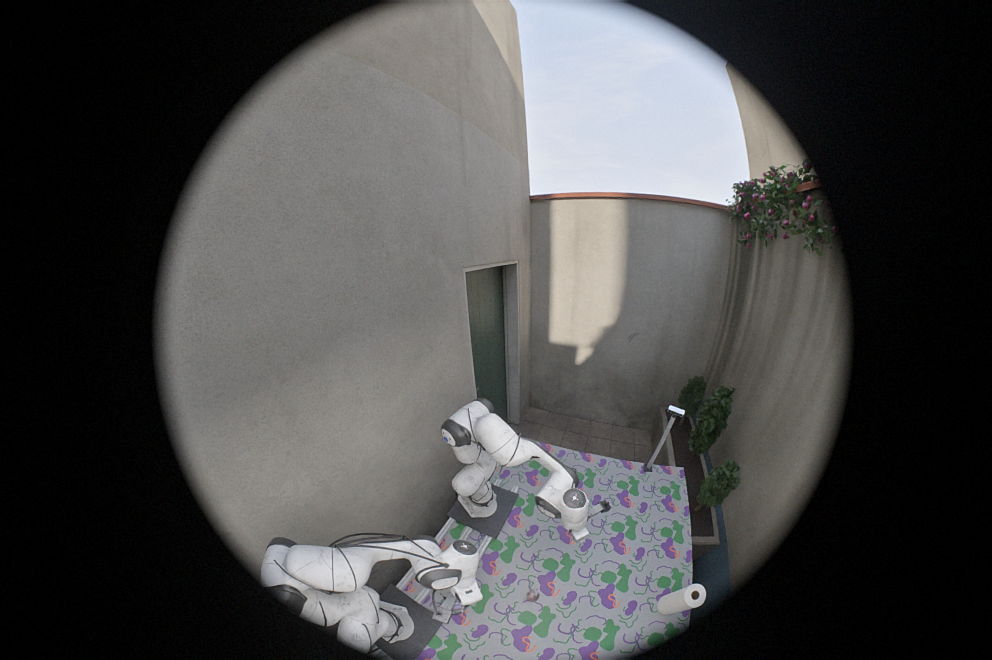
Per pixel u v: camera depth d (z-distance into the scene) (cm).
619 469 115.8
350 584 21.4
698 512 97.9
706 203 138.2
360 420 78.0
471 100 103.4
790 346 66.2
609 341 233.4
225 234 27.3
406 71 57.3
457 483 77.6
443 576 33.5
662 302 194.4
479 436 65.1
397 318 92.7
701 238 155.3
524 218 209.1
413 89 65.2
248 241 34.3
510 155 163.7
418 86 67.1
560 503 53.6
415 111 72.0
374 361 83.7
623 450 220.2
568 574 62.1
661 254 180.2
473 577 39.3
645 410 237.4
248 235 33.9
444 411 131.6
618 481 107.7
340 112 44.0
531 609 47.9
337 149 50.0
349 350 72.6
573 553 72.0
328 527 56.2
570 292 235.5
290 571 15.6
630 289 205.9
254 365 40.5
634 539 71.5
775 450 60.0
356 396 76.3
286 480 45.5
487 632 38.0
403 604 44.3
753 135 166.4
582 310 236.2
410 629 33.2
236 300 34.2
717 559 59.5
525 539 82.1
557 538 81.0
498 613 46.7
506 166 160.6
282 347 49.1
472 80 97.2
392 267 86.1
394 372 94.1
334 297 64.7
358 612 23.2
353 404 75.0
